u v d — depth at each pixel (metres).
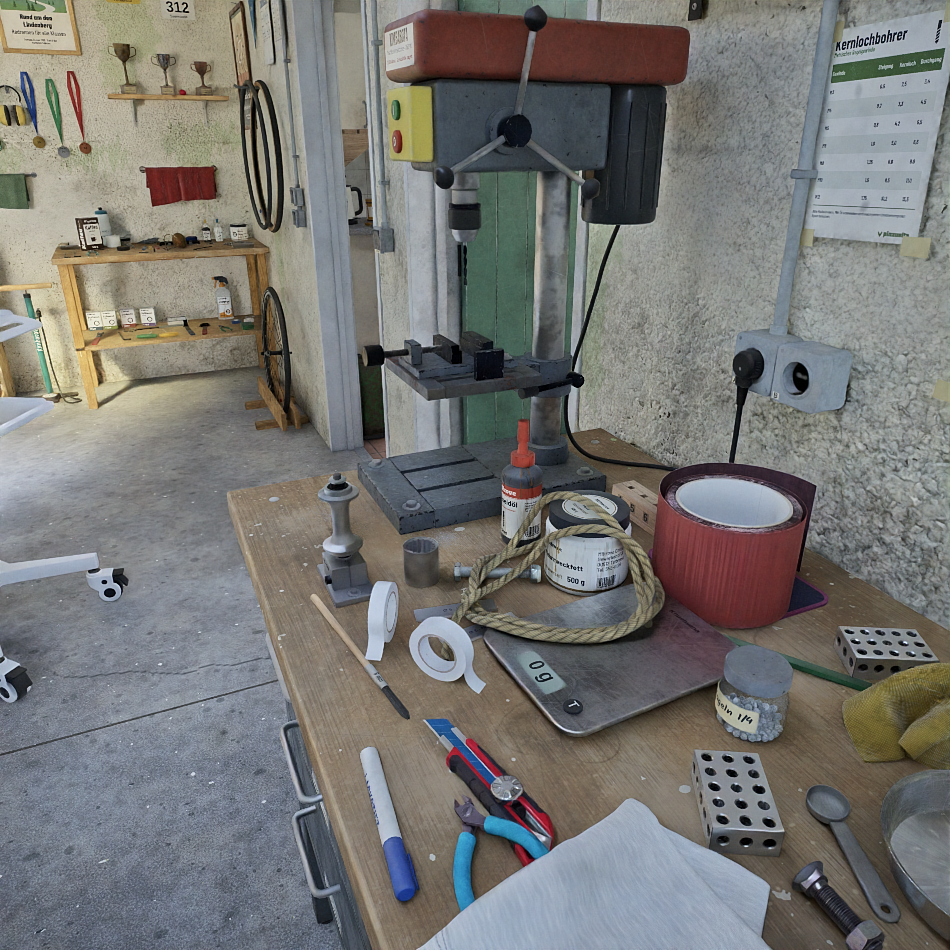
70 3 3.909
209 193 4.446
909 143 0.754
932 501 0.803
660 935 0.483
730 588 0.778
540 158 0.928
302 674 0.734
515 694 0.707
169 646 2.237
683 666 0.716
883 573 0.878
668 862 0.526
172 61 4.200
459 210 0.948
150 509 3.066
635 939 0.481
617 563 0.848
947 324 0.757
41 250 4.273
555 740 0.653
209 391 4.503
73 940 1.416
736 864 0.527
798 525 0.766
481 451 1.184
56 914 1.463
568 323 2.404
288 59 3.060
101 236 4.232
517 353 2.367
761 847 0.544
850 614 0.826
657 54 0.924
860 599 0.853
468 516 1.024
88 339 4.233
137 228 4.429
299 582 0.886
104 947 1.404
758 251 0.967
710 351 1.083
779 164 0.914
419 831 0.567
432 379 0.983
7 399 2.164
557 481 1.080
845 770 0.622
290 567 0.917
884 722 0.643
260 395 4.432
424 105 0.859
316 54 2.974
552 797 0.596
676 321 1.137
